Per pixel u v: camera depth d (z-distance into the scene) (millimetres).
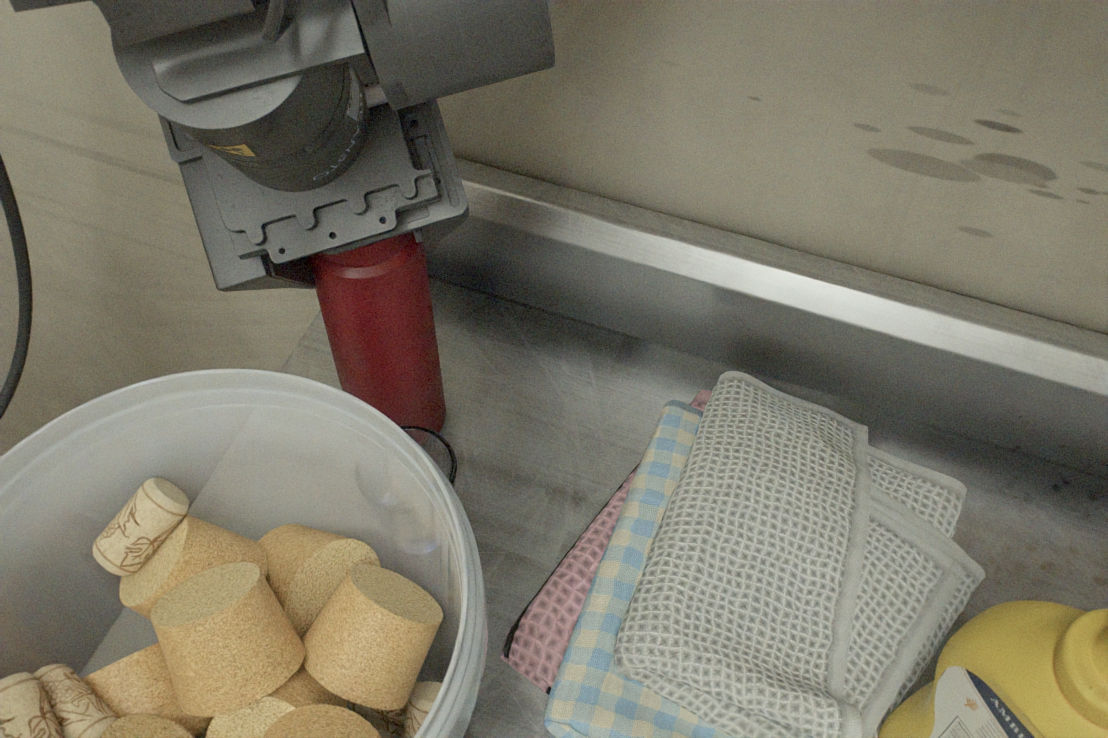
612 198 630
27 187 855
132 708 415
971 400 603
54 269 943
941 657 437
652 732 494
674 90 555
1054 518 597
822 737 481
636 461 616
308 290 823
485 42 313
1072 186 514
